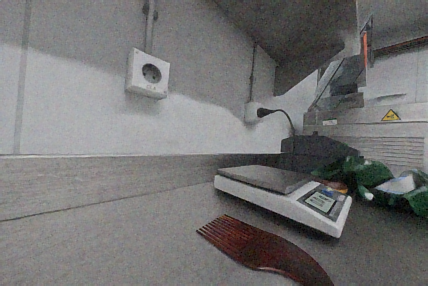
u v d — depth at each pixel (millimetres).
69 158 223
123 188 275
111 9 283
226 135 526
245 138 608
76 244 156
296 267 142
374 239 203
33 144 224
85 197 238
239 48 557
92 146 272
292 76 701
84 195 237
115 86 292
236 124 563
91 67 266
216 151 495
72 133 253
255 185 285
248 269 140
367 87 2125
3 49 202
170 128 377
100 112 278
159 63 302
